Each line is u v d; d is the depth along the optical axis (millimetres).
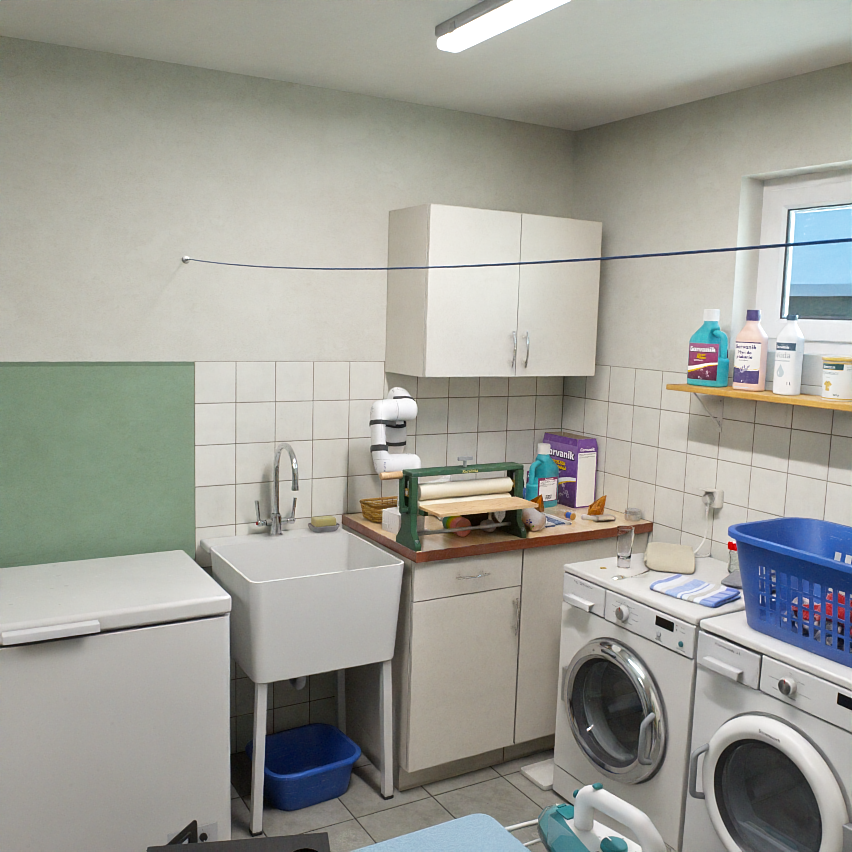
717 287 3100
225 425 3118
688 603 2590
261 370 3161
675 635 2533
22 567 2733
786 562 2233
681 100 3158
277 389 3201
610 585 2771
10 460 2772
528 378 3773
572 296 3433
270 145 3073
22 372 2758
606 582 2789
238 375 3119
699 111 3137
